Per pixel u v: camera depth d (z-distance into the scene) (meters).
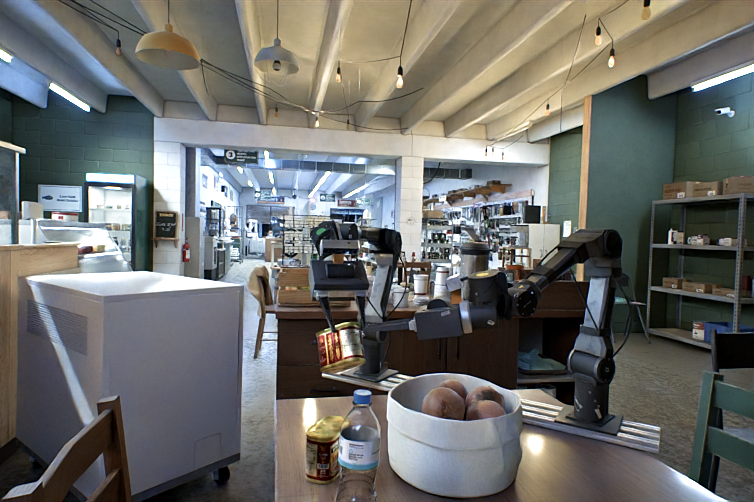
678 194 5.806
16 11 4.950
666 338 6.076
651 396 3.784
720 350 1.991
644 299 6.377
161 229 8.003
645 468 0.953
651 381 4.188
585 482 0.889
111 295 1.848
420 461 0.829
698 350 5.460
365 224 15.454
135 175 7.241
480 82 6.672
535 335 3.111
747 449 1.214
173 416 2.061
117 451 0.983
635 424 1.122
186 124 8.065
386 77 6.074
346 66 6.174
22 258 2.624
